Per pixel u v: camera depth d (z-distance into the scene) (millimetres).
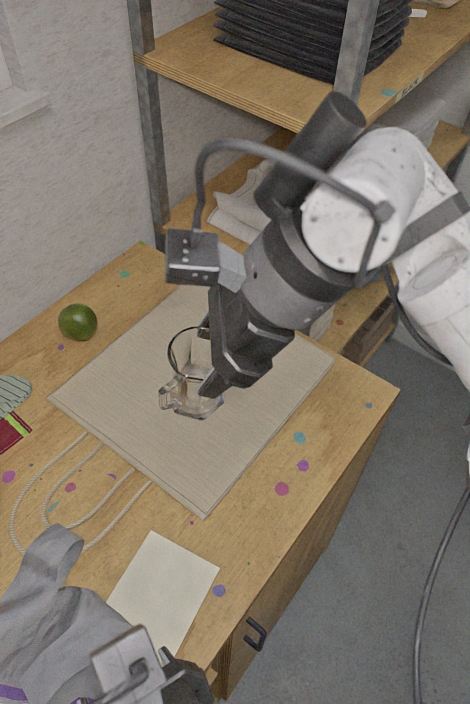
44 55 884
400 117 1390
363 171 355
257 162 1458
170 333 1111
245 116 1422
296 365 1068
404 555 1754
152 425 981
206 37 1037
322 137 382
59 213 1073
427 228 431
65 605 754
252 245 461
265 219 1206
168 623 786
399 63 995
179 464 936
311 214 369
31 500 894
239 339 485
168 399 1016
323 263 417
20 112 874
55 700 720
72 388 1020
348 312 1681
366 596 1676
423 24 1095
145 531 867
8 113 859
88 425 976
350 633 1613
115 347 1083
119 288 1189
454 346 419
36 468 928
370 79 957
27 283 1097
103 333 1111
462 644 1606
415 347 2255
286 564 945
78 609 786
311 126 385
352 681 1540
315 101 908
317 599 1666
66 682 738
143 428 977
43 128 949
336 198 355
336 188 318
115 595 806
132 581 819
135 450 949
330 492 941
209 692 487
